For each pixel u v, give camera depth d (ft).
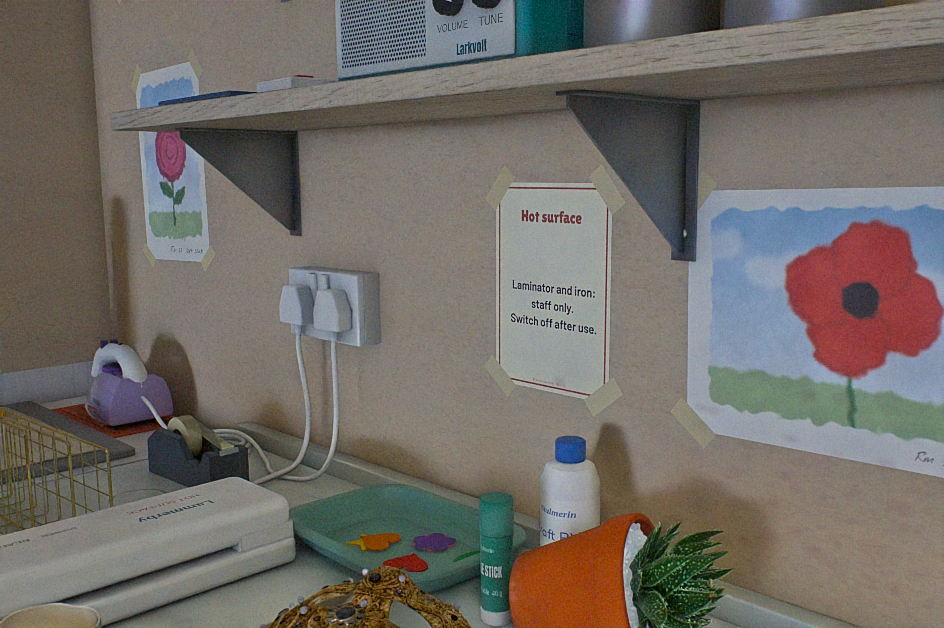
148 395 4.654
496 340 3.241
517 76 2.167
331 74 3.749
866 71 1.886
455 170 3.296
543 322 3.074
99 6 5.203
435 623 2.267
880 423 2.307
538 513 3.192
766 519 2.566
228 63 4.299
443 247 3.386
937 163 2.146
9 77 5.040
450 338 3.414
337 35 2.989
